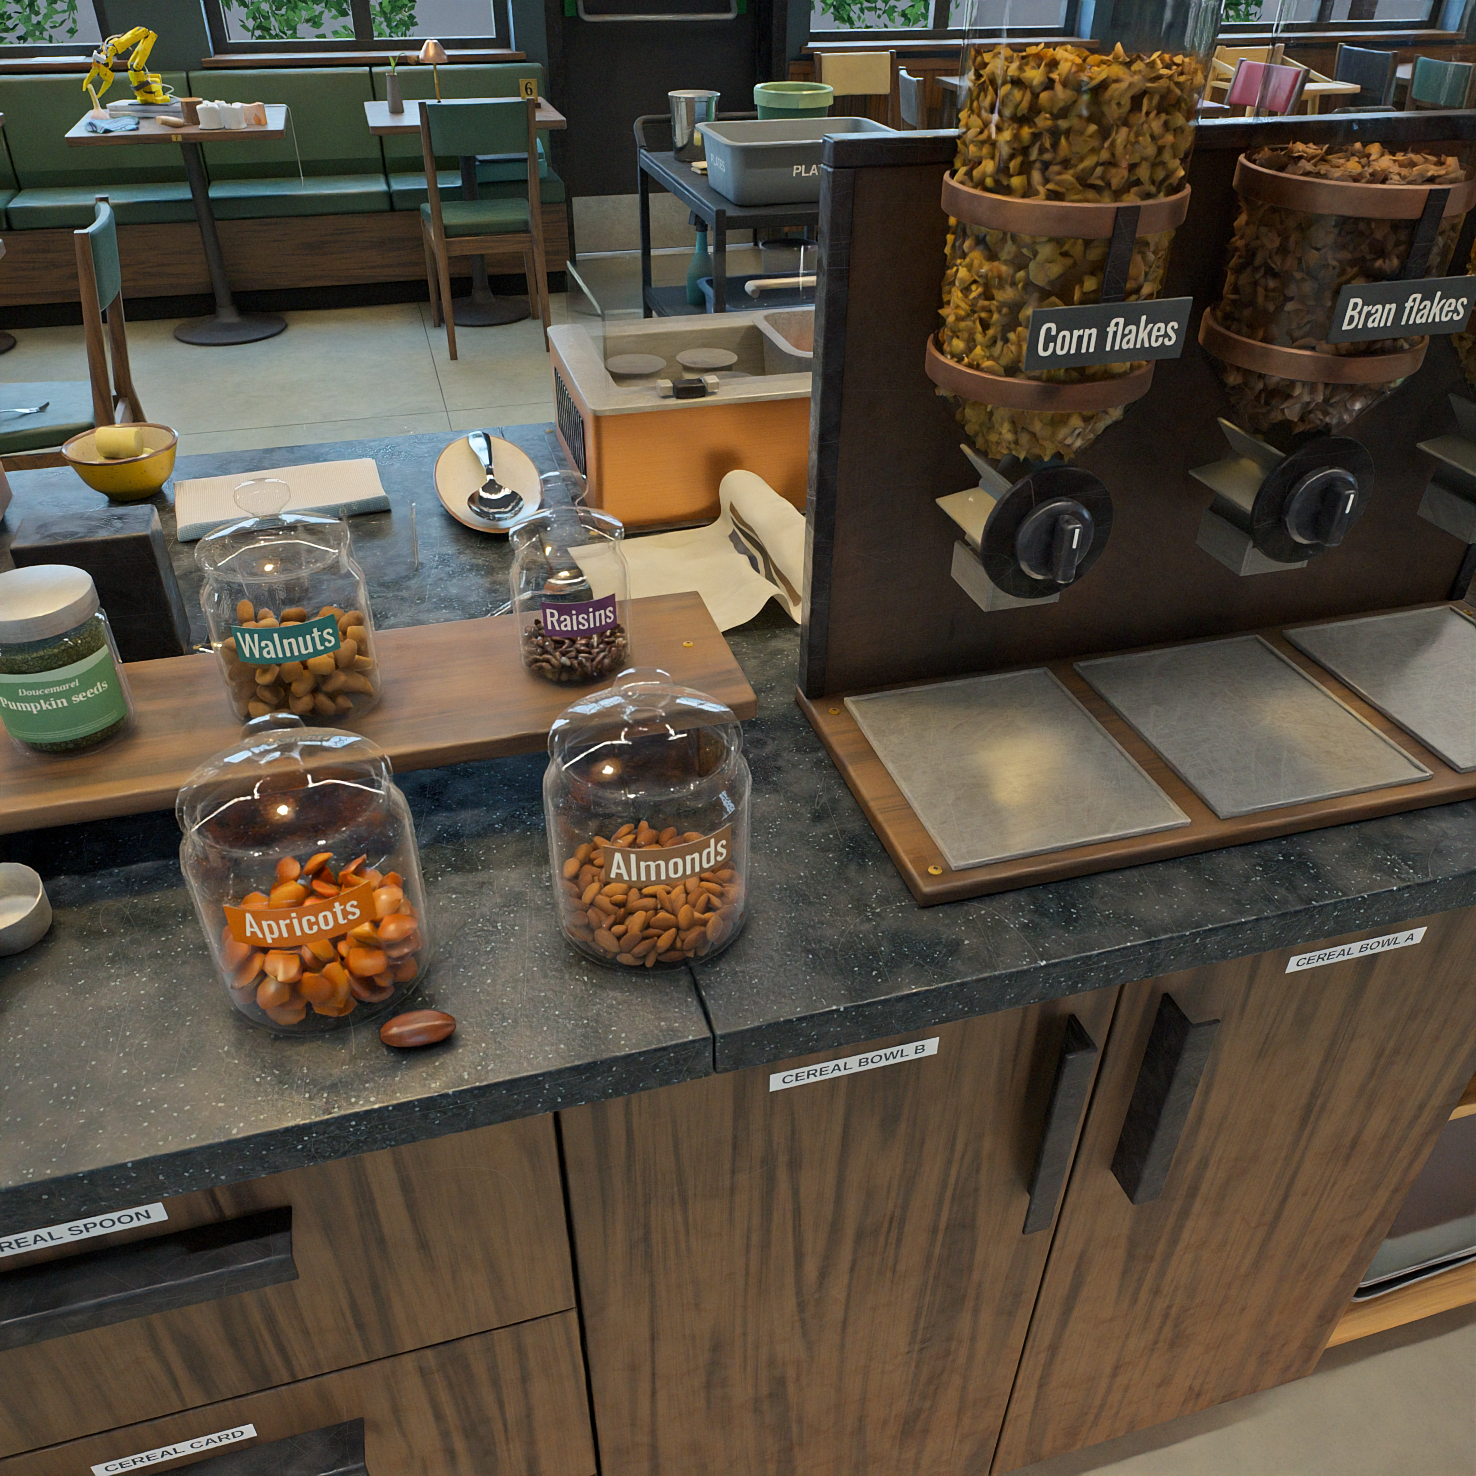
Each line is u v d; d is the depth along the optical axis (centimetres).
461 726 82.4
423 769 81.2
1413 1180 112.7
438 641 91.7
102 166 478.5
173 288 481.2
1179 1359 120.7
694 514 125.1
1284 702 95.1
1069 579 76.3
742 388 121.0
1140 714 93.6
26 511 126.6
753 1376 98.7
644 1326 89.9
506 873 80.6
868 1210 89.6
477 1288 81.5
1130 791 85.5
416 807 86.4
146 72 472.6
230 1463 83.6
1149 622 101.2
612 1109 75.1
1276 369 76.0
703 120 303.0
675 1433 100.4
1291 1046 93.3
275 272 488.1
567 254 515.4
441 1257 78.6
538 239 439.9
